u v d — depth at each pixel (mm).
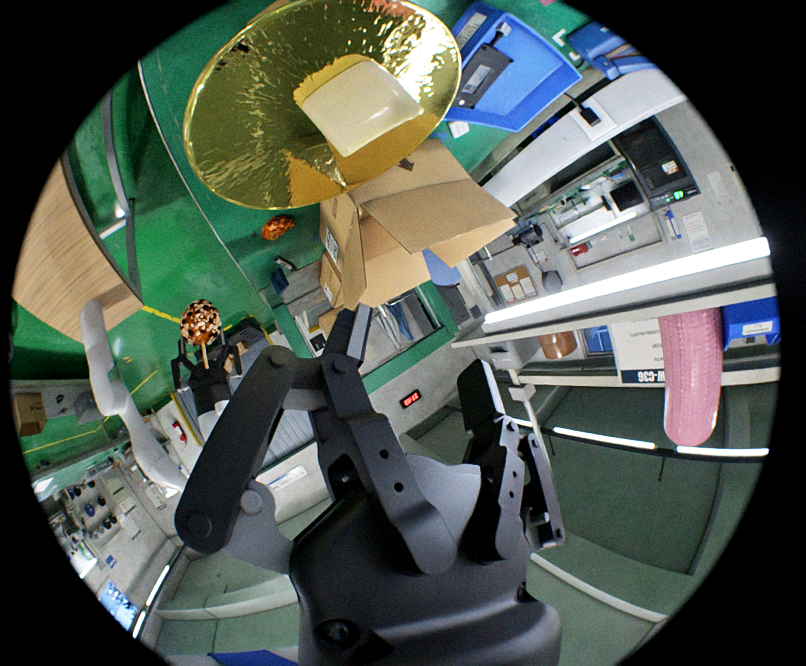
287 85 87
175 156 126
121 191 289
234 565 2487
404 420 4662
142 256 746
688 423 192
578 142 267
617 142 737
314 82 96
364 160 242
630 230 1339
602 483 1468
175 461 3037
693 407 180
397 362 1083
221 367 353
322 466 72
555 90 180
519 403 3808
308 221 489
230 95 67
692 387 181
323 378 68
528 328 522
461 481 66
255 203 212
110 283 291
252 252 464
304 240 566
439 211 324
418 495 50
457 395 5092
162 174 465
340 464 70
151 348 1586
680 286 162
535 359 3747
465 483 66
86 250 151
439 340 1160
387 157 256
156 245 785
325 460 69
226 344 373
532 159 396
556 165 356
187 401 3512
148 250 757
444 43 76
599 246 1866
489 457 84
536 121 323
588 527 1182
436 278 1995
